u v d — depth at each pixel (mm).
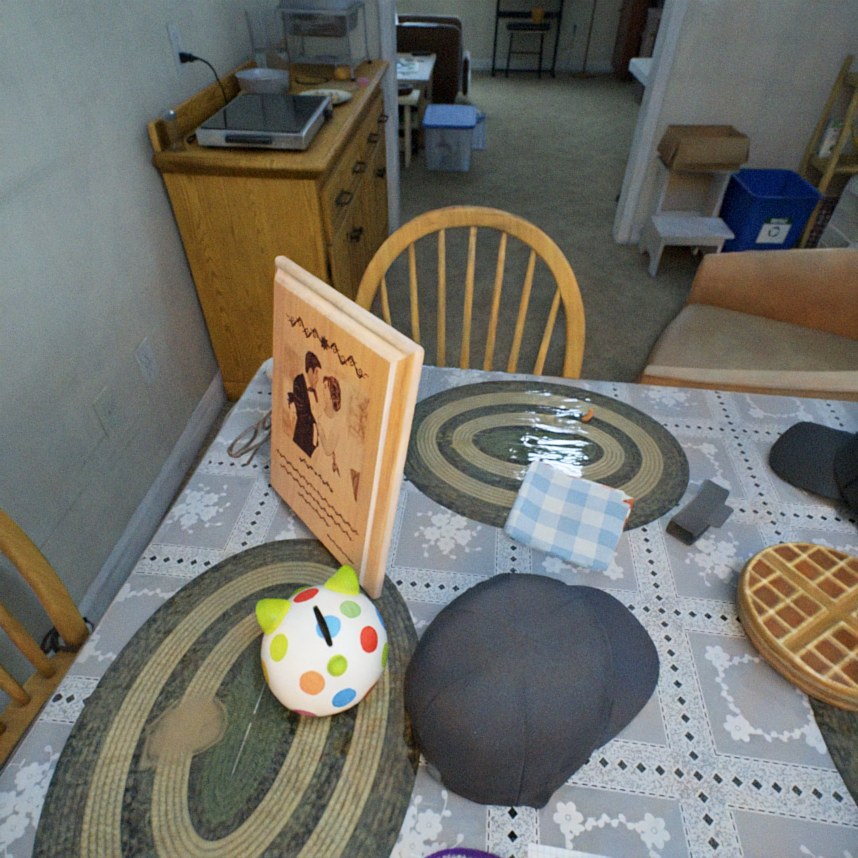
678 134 2786
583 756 480
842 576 624
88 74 1323
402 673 575
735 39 2591
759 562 636
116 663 581
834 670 545
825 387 1181
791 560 638
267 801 492
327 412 580
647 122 2807
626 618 601
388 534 581
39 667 871
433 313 2613
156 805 490
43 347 1213
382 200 2753
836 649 562
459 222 1012
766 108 2754
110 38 1397
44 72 1191
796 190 2812
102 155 1379
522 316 1094
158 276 1646
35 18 1165
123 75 1451
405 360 478
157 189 1623
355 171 2007
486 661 456
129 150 1485
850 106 2542
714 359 1550
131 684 565
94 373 1381
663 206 3067
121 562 1515
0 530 798
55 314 1243
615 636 579
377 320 503
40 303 1199
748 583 614
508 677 448
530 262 1041
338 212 1858
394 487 546
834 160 2635
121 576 1514
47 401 1232
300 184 1598
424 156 4334
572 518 715
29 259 1165
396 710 548
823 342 1640
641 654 576
